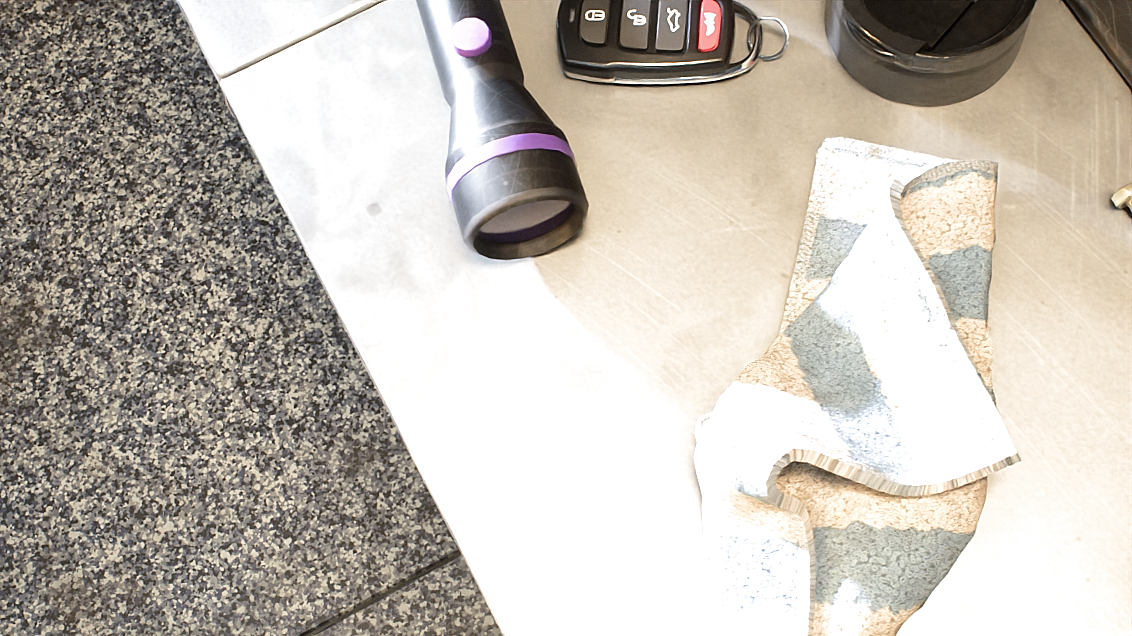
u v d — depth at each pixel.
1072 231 0.509
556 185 0.482
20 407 1.463
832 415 0.465
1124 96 0.526
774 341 0.490
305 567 1.397
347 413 1.446
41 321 1.492
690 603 0.472
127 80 1.581
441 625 1.373
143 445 1.444
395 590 1.389
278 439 1.440
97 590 1.398
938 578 0.455
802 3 0.544
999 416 0.453
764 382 0.471
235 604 1.388
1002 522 0.477
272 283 1.495
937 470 0.450
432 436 0.495
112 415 1.456
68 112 1.571
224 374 1.465
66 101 1.576
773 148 0.525
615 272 0.512
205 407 1.454
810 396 0.470
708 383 0.497
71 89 1.580
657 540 0.480
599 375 0.499
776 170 0.522
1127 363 0.493
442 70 0.513
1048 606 0.467
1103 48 0.529
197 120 1.561
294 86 0.541
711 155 0.525
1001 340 0.497
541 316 0.507
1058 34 0.535
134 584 1.398
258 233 1.514
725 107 0.531
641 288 0.509
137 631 1.383
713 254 0.512
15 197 1.540
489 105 0.495
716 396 0.495
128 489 1.430
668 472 0.487
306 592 1.389
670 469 0.487
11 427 1.456
